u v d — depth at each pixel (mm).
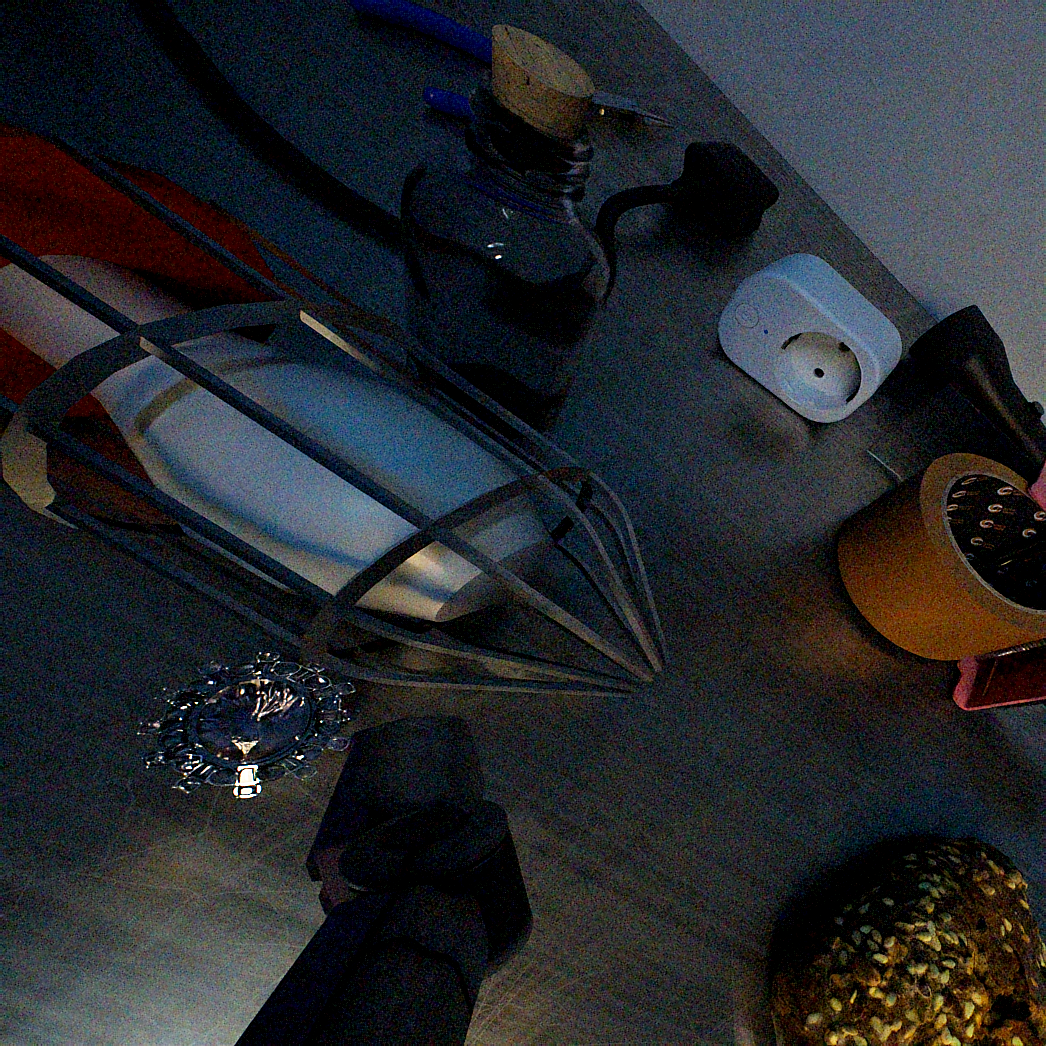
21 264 68
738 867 155
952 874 171
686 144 278
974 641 202
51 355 87
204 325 75
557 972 123
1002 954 153
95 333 85
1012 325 360
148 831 97
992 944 154
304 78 170
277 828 107
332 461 78
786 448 235
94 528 84
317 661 93
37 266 68
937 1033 131
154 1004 91
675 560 182
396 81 190
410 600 100
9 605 98
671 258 238
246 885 102
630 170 245
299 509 84
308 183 157
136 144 137
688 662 170
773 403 241
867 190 334
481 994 115
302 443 77
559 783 138
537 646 147
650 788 150
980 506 241
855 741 196
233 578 106
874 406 287
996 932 159
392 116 183
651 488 187
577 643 153
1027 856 225
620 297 212
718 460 209
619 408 192
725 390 226
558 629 152
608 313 205
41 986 86
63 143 75
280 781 109
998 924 161
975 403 316
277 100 162
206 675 92
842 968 139
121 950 91
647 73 282
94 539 107
